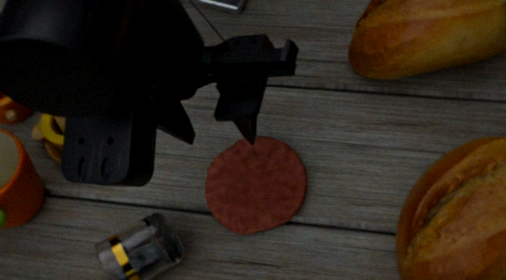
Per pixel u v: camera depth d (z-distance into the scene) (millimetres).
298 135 563
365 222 514
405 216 459
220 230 527
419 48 519
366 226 513
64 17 277
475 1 516
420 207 446
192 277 510
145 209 547
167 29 362
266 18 636
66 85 295
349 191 529
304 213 525
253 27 632
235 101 395
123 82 363
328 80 588
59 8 278
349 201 525
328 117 568
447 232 430
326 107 574
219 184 535
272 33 625
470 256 422
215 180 538
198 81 397
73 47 272
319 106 575
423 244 441
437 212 442
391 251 499
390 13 530
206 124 582
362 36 548
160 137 581
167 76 381
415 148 541
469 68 574
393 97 570
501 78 565
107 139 340
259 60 378
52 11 277
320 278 496
